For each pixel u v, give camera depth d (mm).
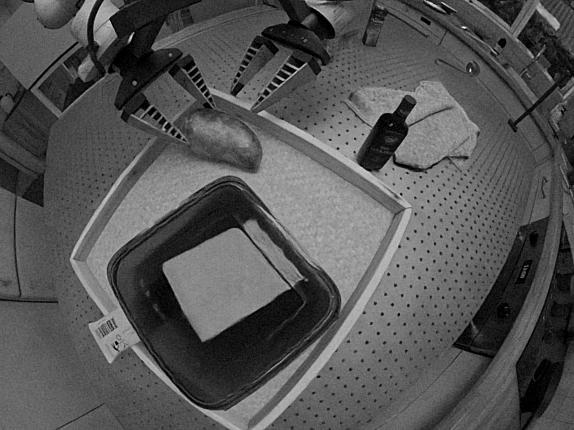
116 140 415
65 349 511
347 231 279
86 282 221
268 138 320
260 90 449
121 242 269
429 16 679
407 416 283
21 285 401
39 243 626
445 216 363
